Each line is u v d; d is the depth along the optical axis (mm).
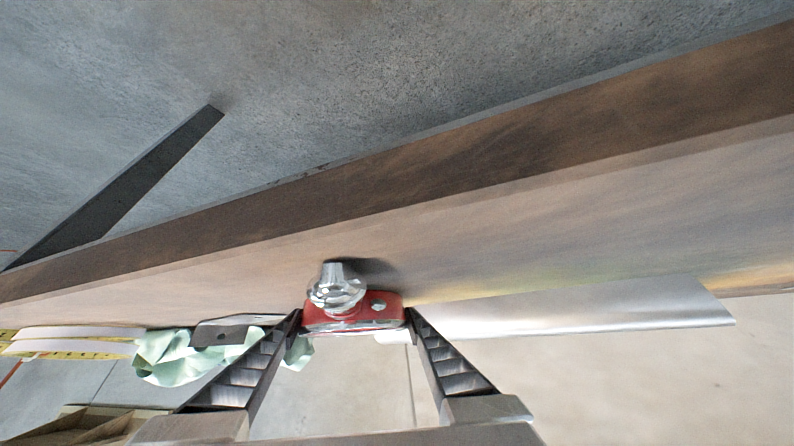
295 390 525
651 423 319
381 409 443
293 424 483
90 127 759
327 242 78
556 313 176
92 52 573
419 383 447
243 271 102
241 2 505
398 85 689
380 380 475
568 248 97
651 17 570
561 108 66
